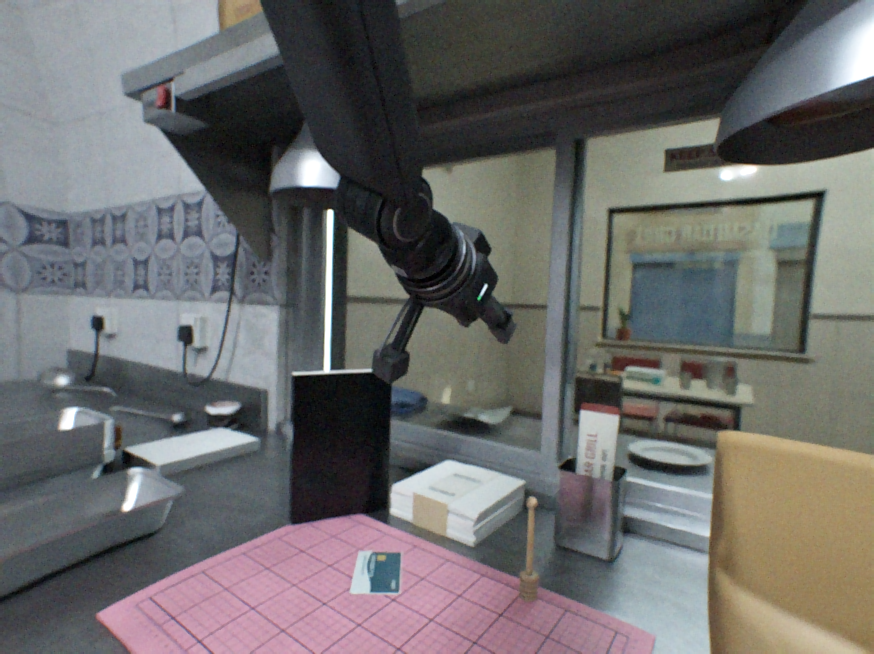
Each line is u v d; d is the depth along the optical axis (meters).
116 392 1.453
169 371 1.319
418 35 0.598
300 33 0.212
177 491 0.630
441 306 0.384
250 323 1.140
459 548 0.603
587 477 0.589
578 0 0.521
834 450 0.240
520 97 0.743
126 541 0.581
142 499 0.671
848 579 0.243
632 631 0.453
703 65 0.606
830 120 0.473
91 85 1.546
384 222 0.285
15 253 1.622
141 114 1.406
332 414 0.654
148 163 1.397
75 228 1.686
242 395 1.131
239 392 1.138
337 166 0.279
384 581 0.516
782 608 0.256
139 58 1.388
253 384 1.140
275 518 0.664
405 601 0.485
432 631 0.441
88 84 1.555
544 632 0.446
